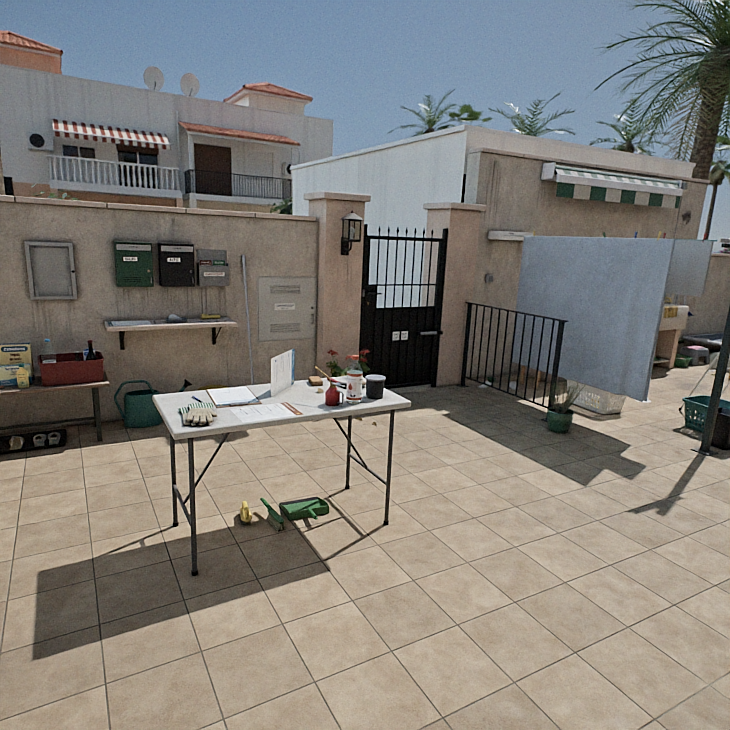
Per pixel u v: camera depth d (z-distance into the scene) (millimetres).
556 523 3130
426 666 2045
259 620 2246
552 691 1962
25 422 4154
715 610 2449
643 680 2035
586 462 4030
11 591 2369
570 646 2183
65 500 3152
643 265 4463
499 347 6427
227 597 2377
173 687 1908
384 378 2851
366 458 3919
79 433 4161
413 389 5768
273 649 2095
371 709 1852
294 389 2971
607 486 3644
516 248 6199
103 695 1868
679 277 4612
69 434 4134
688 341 8212
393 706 1867
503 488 3541
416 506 3250
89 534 2818
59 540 2756
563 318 5211
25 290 3958
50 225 3942
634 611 2411
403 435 4409
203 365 4723
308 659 2053
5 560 2581
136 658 2028
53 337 4113
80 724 1760
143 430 4275
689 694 1985
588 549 2879
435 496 3387
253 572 2557
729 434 4362
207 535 2849
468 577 2591
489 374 6449
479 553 2793
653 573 2698
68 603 2306
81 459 3705
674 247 4628
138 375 4476
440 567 2659
